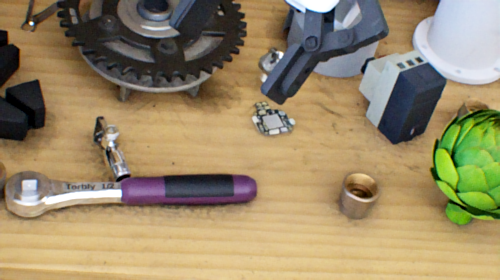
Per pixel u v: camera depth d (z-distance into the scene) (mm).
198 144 1056
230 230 982
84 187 956
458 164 965
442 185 979
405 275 986
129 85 1046
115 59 1013
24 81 1072
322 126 1114
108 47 1041
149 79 1054
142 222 968
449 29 1197
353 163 1083
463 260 1015
